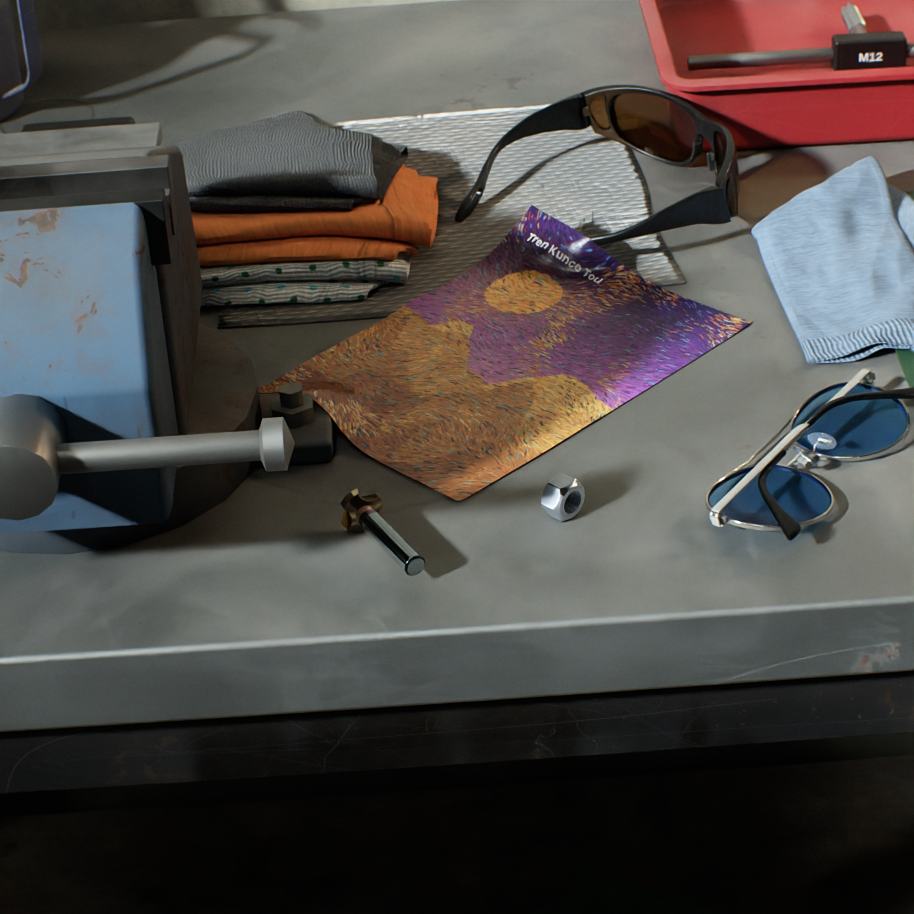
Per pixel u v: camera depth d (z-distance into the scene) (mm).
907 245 1260
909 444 1111
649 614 1013
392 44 1539
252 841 1893
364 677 1022
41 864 1882
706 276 1257
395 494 1099
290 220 1259
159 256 997
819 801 1896
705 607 1014
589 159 1380
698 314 1222
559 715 1063
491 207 1335
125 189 1015
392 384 1179
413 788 1992
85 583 1053
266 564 1058
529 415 1148
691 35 1516
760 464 1076
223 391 1126
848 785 1910
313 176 1276
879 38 1444
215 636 1016
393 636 1011
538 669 1023
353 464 1123
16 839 1909
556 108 1365
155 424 984
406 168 1343
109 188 1015
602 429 1137
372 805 1922
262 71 1514
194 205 1271
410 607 1026
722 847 1858
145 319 972
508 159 1385
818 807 1890
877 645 1024
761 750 1986
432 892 1833
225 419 1105
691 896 1814
